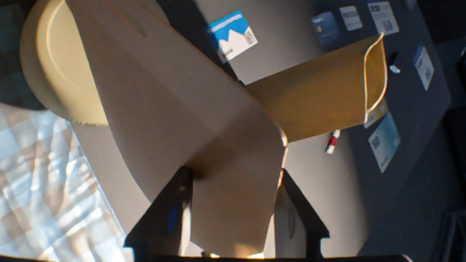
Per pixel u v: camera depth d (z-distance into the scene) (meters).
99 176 0.380
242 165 0.118
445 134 3.738
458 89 4.470
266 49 0.594
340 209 0.644
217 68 0.078
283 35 0.631
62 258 0.337
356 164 0.705
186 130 0.132
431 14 2.391
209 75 0.085
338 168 0.662
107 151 0.391
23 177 0.328
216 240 0.204
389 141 0.814
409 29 1.066
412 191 2.903
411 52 1.032
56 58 0.302
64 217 0.347
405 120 0.902
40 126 0.348
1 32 0.335
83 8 0.142
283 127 0.405
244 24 0.570
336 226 0.628
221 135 0.114
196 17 0.510
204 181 0.145
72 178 0.360
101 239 0.367
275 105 0.434
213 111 0.103
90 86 0.313
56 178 0.349
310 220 0.084
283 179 0.127
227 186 0.137
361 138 0.735
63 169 0.356
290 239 0.099
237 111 0.087
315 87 0.387
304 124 0.382
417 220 2.886
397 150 0.838
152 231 0.075
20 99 0.339
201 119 0.119
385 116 0.825
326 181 0.631
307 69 0.441
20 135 0.333
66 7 0.309
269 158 0.093
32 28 0.295
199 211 0.169
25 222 0.321
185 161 0.145
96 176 0.378
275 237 0.133
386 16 0.956
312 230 0.077
